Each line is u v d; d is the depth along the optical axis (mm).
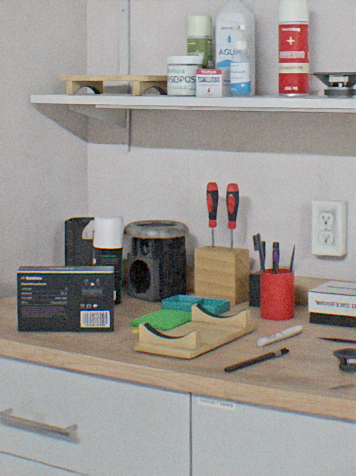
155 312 2194
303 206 2345
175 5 2547
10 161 2429
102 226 2306
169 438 1806
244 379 1726
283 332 1993
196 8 2515
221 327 2032
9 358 2008
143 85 2381
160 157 2552
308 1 2359
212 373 1764
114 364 1844
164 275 2328
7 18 2436
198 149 2496
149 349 1888
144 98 2292
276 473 1692
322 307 2110
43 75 2537
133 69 2605
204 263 2342
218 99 2194
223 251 2318
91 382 1900
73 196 2618
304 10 2270
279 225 2375
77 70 2647
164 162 2546
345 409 1606
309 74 2351
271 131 2395
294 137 2364
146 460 1830
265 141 2403
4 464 2008
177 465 1795
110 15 2648
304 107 2089
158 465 1816
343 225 2267
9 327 2080
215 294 2323
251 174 2418
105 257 2299
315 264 2323
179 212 2517
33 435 1970
